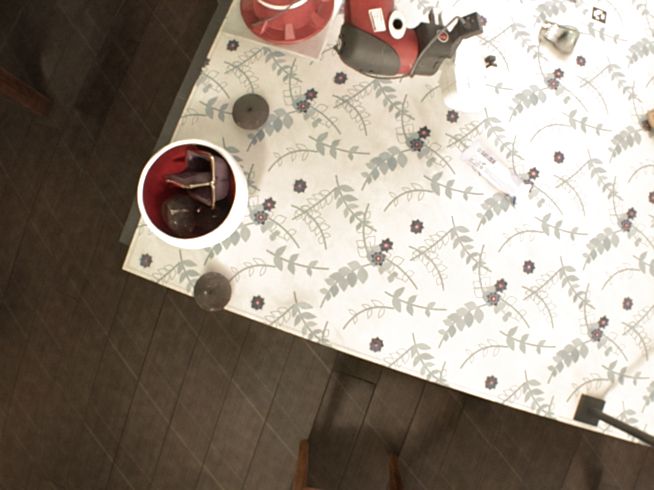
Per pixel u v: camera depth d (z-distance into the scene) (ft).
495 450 5.603
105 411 5.640
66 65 6.080
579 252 3.134
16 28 6.148
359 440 5.621
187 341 5.732
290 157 3.192
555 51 3.275
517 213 3.159
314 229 3.147
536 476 5.566
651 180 3.185
